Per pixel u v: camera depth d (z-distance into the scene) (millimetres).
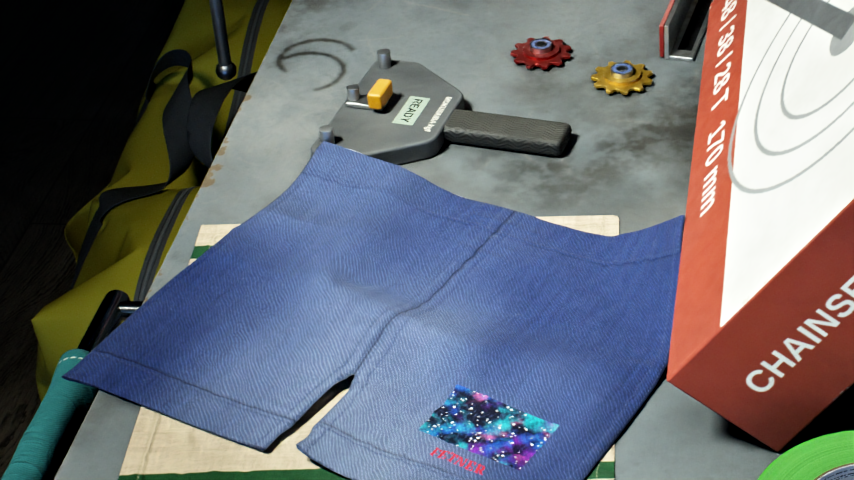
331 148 1268
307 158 1291
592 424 1060
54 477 1129
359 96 1317
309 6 1463
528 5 1462
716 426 1065
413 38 1422
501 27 1434
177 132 2340
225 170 1280
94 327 1216
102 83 3146
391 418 1067
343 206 1233
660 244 1152
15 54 3224
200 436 1063
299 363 1100
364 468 1034
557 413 1068
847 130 1014
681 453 1048
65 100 3104
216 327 1136
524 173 1273
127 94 3117
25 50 3235
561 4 1462
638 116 1330
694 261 1092
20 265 2741
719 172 1143
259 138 1312
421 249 1195
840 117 1033
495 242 1202
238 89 2480
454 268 1180
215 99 2359
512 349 1101
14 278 2716
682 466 1039
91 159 2962
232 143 1307
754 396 1027
